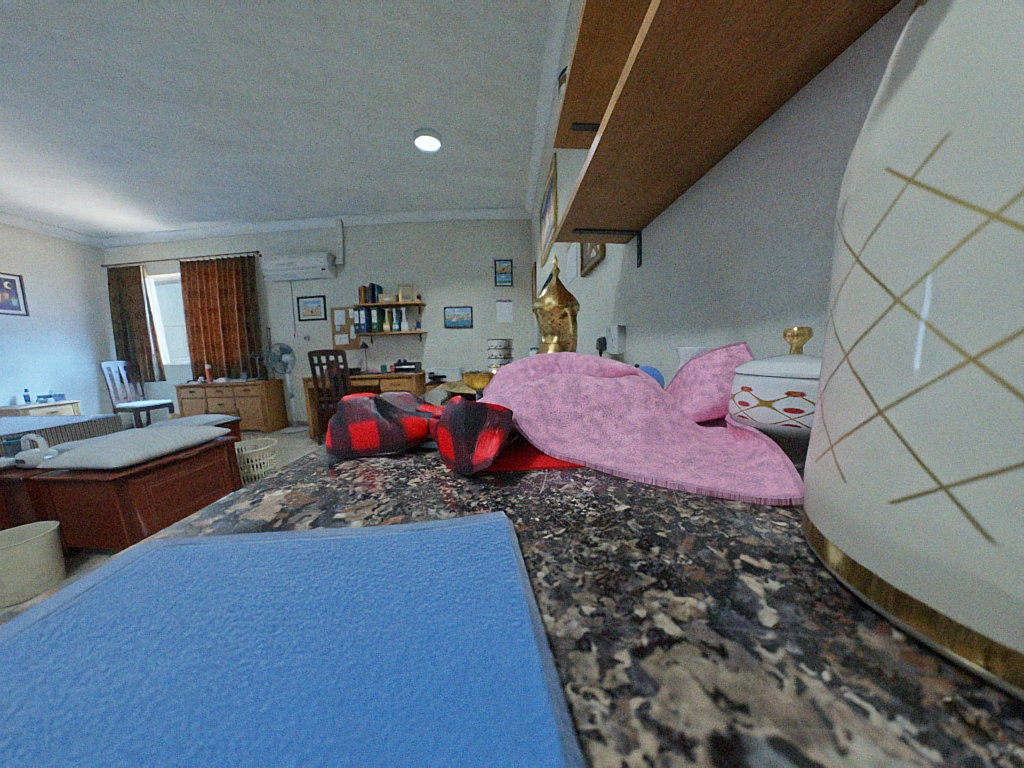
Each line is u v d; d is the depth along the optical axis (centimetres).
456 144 240.9
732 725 5.7
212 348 373.2
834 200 27.3
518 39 150.6
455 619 7.9
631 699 6.4
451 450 20.3
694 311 53.6
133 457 124.9
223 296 368.1
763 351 38.2
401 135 225.7
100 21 118.5
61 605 7.6
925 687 5.9
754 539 12.1
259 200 303.8
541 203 250.8
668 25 23.6
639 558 11.5
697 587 9.8
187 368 387.2
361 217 361.9
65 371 321.3
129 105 166.9
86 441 151.6
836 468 9.2
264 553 10.6
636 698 6.4
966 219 5.7
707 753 5.3
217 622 7.5
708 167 45.0
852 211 8.7
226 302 366.6
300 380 396.3
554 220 189.1
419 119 209.6
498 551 10.8
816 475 10.3
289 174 263.7
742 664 7.0
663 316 65.2
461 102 195.4
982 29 5.2
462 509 15.9
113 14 116.7
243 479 207.9
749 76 28.1
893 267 7.3
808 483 11.0
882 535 7.5
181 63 145.8
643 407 25.7
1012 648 5.2
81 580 8.8
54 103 156.2
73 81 144.9
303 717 5.4
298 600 8.5
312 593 8.8
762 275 37.5
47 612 7.3
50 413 285.9
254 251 357.1
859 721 5.5
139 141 198.3
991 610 5.4
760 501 14.9
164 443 140.8
